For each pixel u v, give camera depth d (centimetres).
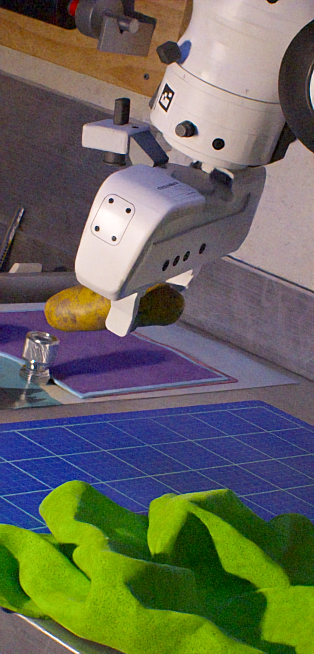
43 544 99.3
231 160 108.3
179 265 113.9
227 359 161.6
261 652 92.5
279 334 164.2
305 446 140.0
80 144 181.8
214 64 106.1
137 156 113.6
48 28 186.1
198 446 133.2
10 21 190.2
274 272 168.5
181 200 107.1
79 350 150.5
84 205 181.8
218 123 107.1
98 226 106.5
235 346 167.9
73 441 127.2
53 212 185.0
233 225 119.4
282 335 164.0
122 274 106.2
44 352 138.0
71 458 123.4
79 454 124.7
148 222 105.2
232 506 108.7
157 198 106.1
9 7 181.1
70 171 183.0
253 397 151.6
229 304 168.3
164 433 134.4
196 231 113.6
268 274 166.6
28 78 191.1
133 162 113.9
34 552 99.3
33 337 138.0
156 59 175.6
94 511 108.2
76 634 94.8
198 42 106.8
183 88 107.5
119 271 106.2
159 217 105.2
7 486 114.8
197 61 106.7
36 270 175.4
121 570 94.4
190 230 112.8
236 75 105.9
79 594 97.6
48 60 186.4
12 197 189.3
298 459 136.1
